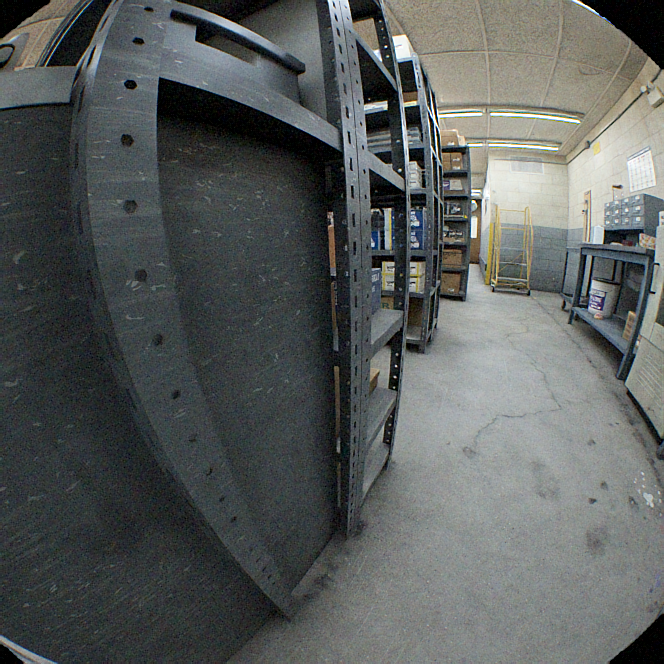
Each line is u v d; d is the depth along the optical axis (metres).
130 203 0.134
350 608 0.411
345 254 0.352
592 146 1.722
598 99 0.931
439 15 0.719
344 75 0.229
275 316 0.279
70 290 0.116
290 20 0.216
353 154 0.281
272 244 0.255
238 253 0.221
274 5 0.202
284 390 0.316
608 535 0.371
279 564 0.382
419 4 0.642
